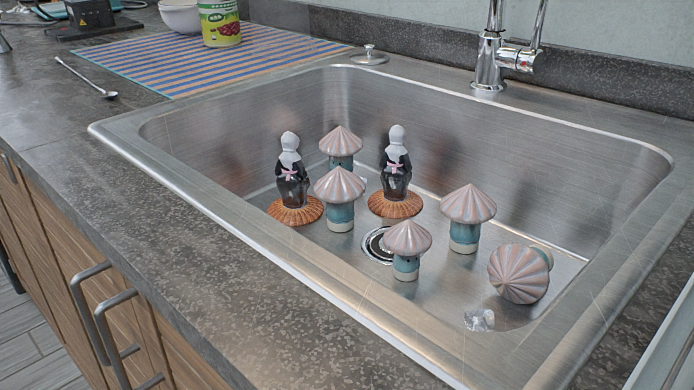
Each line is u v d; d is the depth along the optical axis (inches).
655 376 11.47
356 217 29.75
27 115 26.91
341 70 33.65
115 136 23.95
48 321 55.92
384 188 29.95
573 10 26.95
